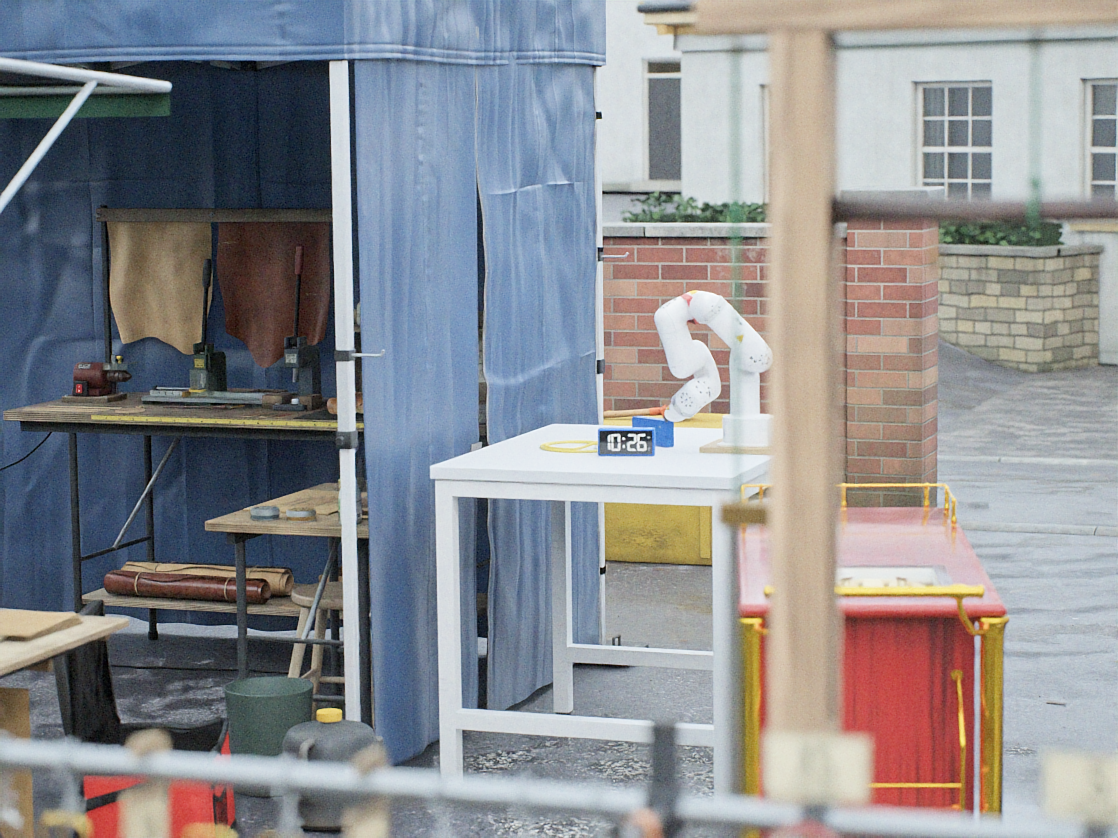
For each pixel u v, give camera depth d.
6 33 7.193
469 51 7.680
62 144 9.499
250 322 9.233
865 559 5.881
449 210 7.601
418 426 7.429
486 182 7.860
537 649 8.353
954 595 5.244
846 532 6.252
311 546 9.341
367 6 6.984
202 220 9.212
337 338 6.975
